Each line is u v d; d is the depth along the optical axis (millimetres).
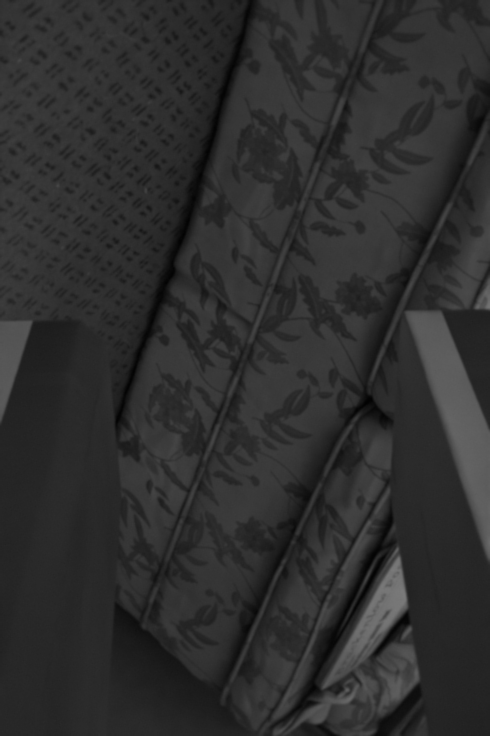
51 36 1269
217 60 1555
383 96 1458
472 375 87
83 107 1384
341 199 1539
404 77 1436
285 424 1707
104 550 92
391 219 1504
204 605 1916
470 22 1363
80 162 1441
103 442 93
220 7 1491
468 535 73
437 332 94
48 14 1246
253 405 1734
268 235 1625
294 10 1492
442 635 83
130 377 1875
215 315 1720
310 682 1855
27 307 1529
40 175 1392
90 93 1379
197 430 1814
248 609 1867
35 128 1336
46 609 67
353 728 1992
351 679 1830
